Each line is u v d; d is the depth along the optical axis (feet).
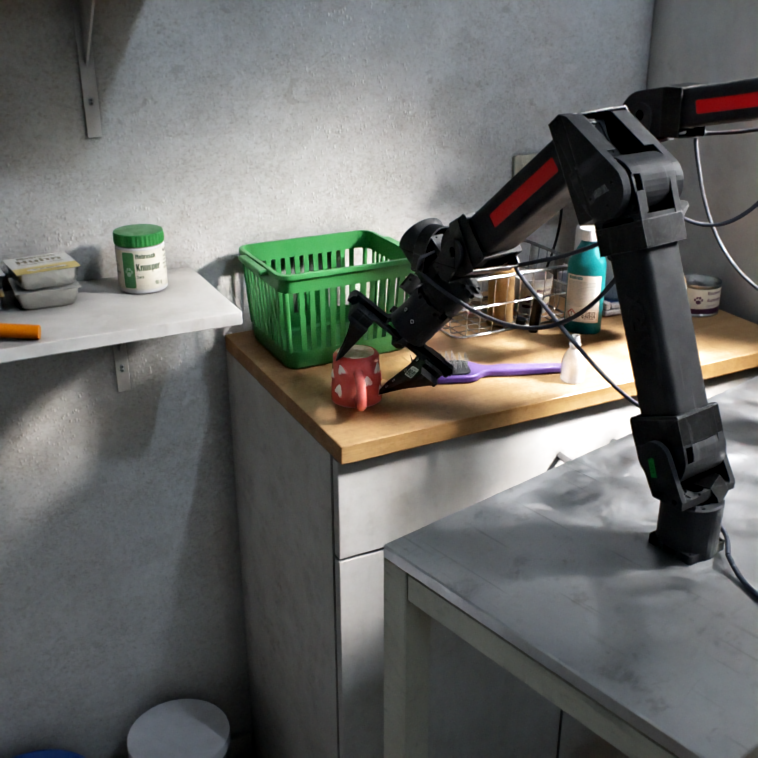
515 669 2.882
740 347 4.928
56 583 5.196
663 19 5.563
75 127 4.416
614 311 5.355
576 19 5.407
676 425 3.020
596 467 3.753
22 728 5.421
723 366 4.790
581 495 3.555
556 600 2.969
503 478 4.464
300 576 4.707
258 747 6.124
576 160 3.063
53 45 4.254
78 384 4.856
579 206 3.102
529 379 4.552
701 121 3.930
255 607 5.567
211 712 5.562
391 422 4.128
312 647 4.742
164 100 4.552
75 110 4.391
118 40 4.367
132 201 4.653
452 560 3.169
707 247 5.581
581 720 2.709
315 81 4.852
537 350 4.893
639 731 2.545
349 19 4.817
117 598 5.400
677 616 2.896
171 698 5.816
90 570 5.261
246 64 4.666
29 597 5.153
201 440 5.284
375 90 5.015
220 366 5.177
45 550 5.098
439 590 3.072
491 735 5.083
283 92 4.798
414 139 5.217
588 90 5.613
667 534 3.170
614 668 2.683
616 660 2.713
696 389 3.091
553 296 5.687
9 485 4.881
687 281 5.501
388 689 3.474
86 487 5.076
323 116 4.937
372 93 5.013
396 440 4.034
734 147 5.271
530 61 5.370
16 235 4.468
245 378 4.923
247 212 4.936
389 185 5.248
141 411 5.063
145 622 5.540
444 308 3.924
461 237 3.680
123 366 4.911
